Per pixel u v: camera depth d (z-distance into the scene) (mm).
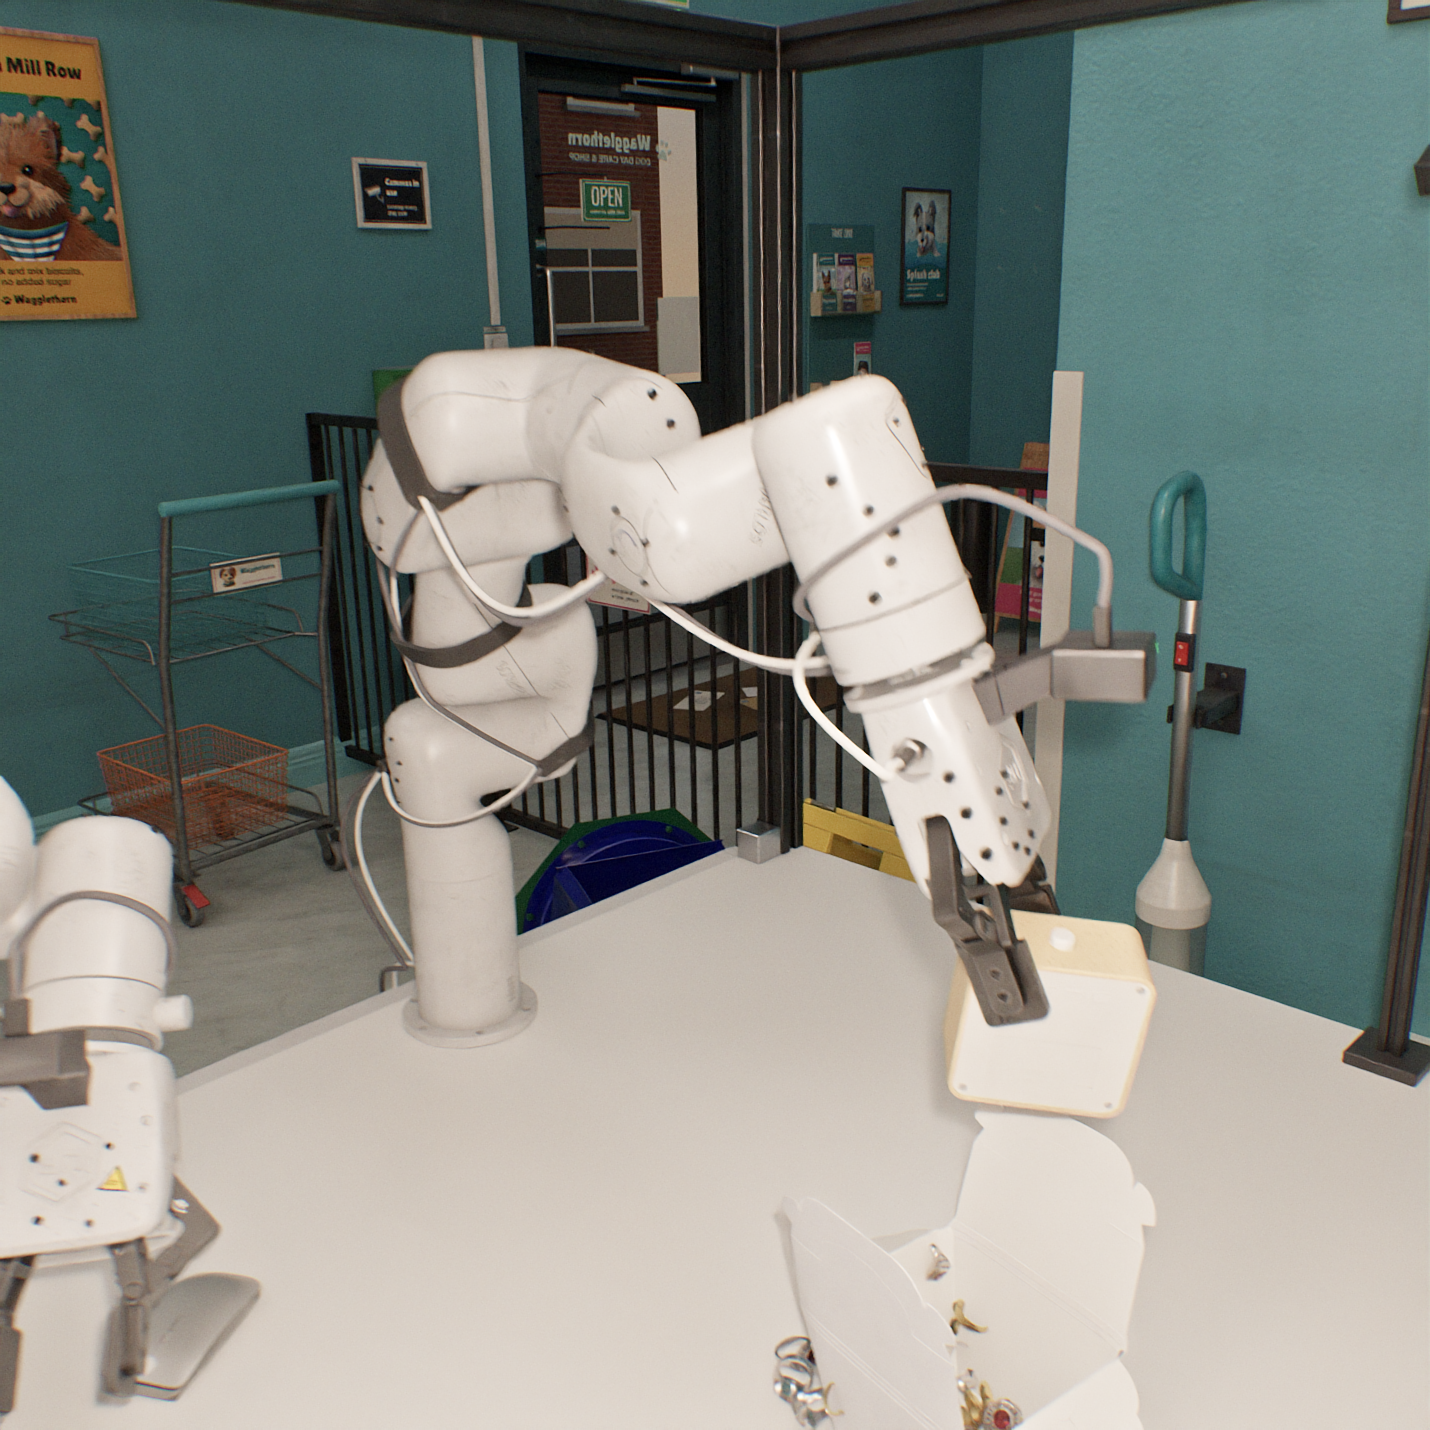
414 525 922
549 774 1253
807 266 5225
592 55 4367
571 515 754
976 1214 861
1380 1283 954
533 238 4330
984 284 6004
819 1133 1131
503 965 1283
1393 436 1810
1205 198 1907
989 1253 853
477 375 875
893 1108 1163
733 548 690
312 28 3675
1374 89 1739
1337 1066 1214
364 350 3954
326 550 3179
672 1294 954
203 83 3497
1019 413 6024
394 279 3983
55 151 3272
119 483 3525
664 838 2650
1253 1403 854
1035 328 5885
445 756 1201
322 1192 1070
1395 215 1753
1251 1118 1141
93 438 3459
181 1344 890
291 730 4007
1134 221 1981
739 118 4871
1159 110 1924
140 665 3650
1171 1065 1219
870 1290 725
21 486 3358
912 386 5843
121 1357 710
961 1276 870
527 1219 1034
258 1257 1000
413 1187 1073
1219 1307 933
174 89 3449
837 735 624
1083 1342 798
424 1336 921
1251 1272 965
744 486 689
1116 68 1952
